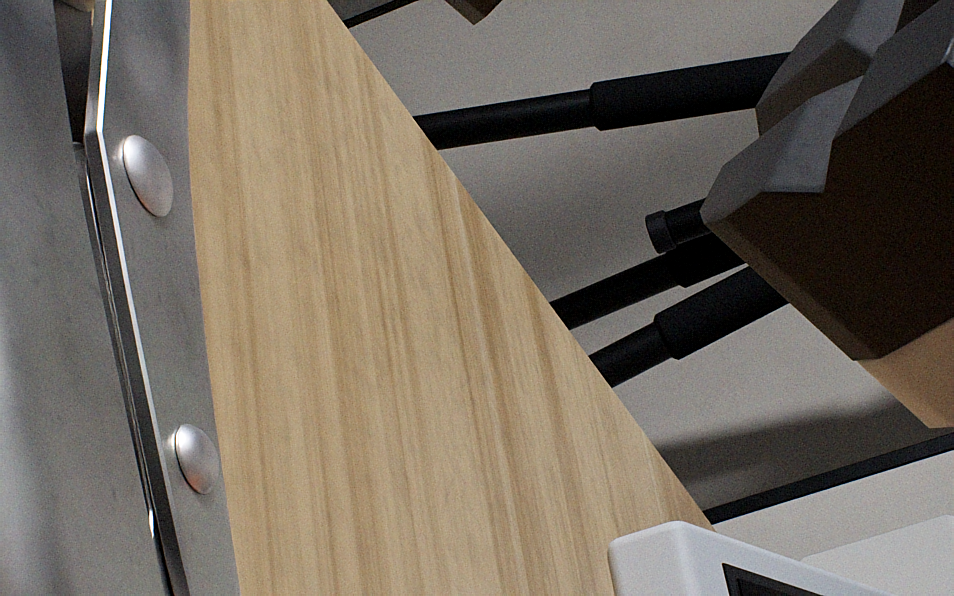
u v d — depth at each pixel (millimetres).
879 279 75
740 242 78
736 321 1178
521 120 1241
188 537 159
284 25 292
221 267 232
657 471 470
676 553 330
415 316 308
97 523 144
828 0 1677
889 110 69
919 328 76
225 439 215
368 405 269
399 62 1853
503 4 1835
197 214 231
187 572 157
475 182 1738
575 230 1664
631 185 1664
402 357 293
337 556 237
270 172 262
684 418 1525
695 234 1250
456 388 317
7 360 140
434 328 316
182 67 195
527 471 344
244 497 215
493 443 328
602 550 381
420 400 295
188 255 180
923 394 79
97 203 168
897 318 76
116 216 167
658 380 1553
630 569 332
